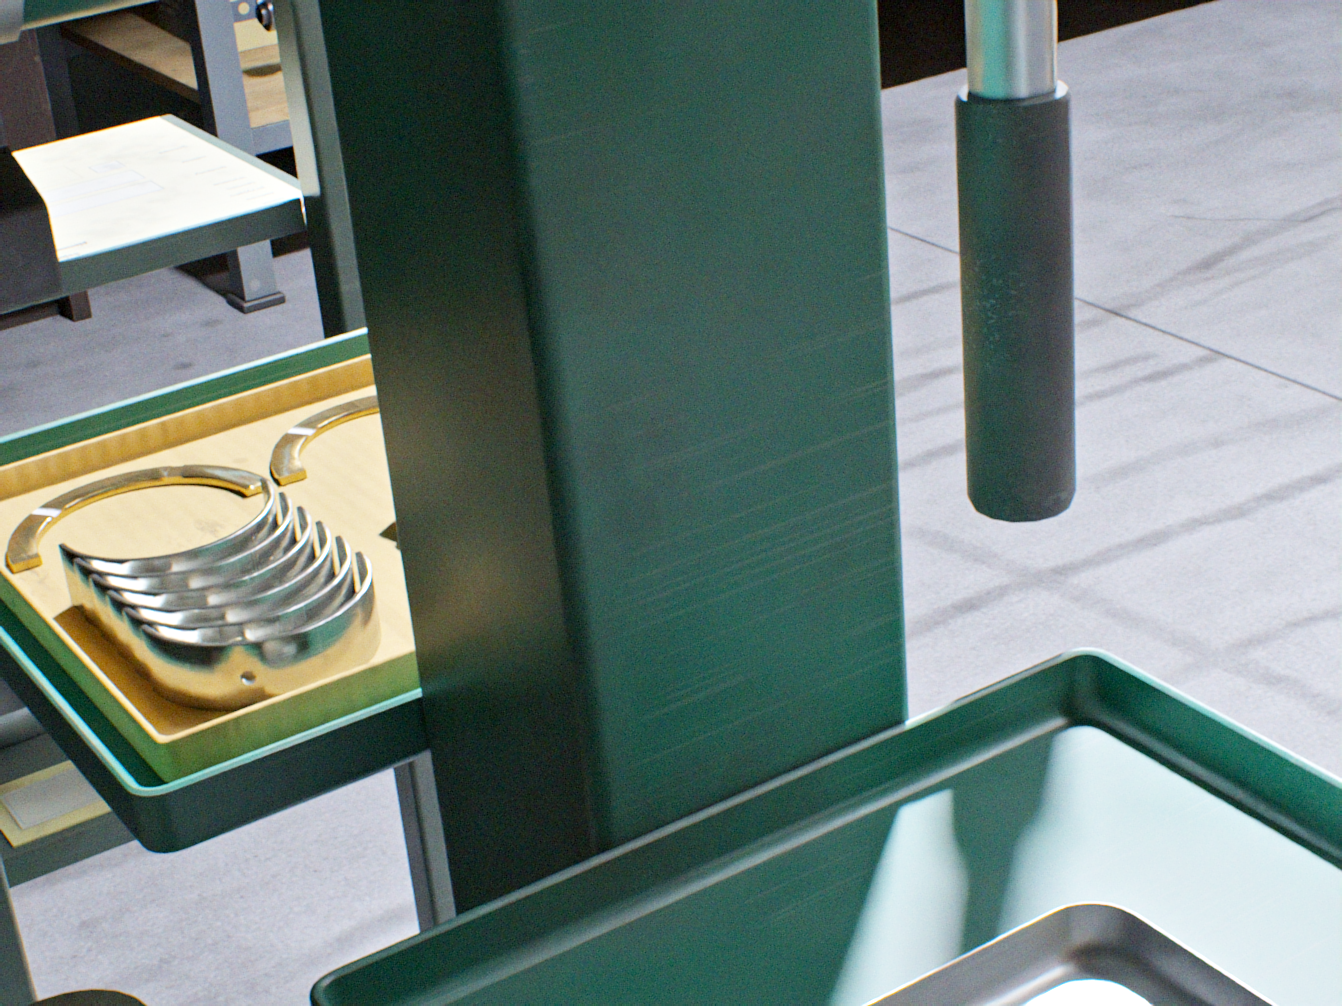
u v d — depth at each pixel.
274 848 1.616
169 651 0.608
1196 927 0.498
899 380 2.265
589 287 0.465
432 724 0.582
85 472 0.759
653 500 0.491
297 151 0.985
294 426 0.772
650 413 0.483
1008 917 0.507
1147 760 0.559
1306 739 1.626
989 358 0.587
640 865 0.520
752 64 0.468
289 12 0.946
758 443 0.502
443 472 0.526
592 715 0.503
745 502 0.506
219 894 1.571
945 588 1.874
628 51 0.451
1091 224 2.621
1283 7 3.402
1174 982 0.472
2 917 1.006
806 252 0.492
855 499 0.523
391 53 0.481
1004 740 0.571
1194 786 0.547
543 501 0.485
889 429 0.522
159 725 0.607
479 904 0.593
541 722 0.522
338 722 0.577
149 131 1.154
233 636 0.613
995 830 0.538
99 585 0.641
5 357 2.537
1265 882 0.510
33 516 0.725
